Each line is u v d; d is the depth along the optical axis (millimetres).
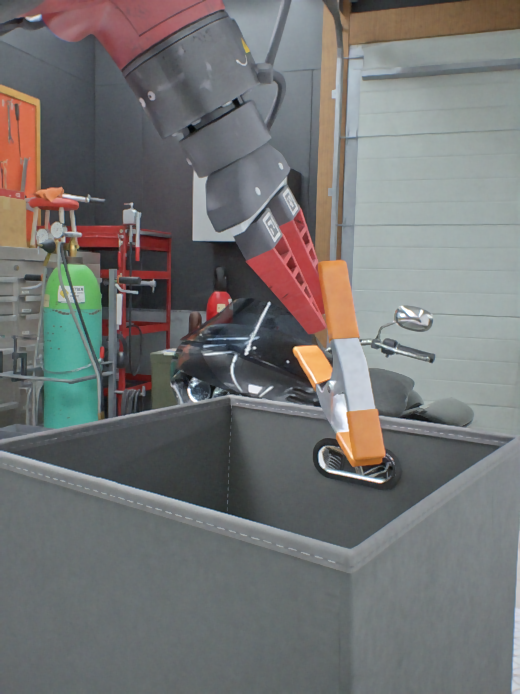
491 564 531
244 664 376
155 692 417
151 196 4890
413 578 400
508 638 587
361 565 342
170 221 4857
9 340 3339
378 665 364
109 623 436
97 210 5045
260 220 477
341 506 690
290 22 4453
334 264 547
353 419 505
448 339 4202
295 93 4481
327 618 345
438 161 4135
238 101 481
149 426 659
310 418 703
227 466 769
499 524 543
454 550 457
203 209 4419
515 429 4119
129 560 422
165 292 4917
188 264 4838
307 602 351
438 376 4242
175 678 407
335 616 342
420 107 4144
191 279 4840
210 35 448
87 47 4859
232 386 2159
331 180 4410
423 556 411
